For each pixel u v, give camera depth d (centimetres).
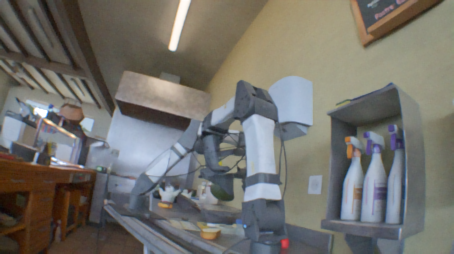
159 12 242.1
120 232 278.6
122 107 367.2
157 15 247.6
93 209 261.4
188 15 244.7
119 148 362.0
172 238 62.2
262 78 175.0
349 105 58.5
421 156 42.8
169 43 305.4
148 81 320.2
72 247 162.2
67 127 216.0
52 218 165.0
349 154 59.6
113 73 422.0
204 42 295.1
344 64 87.9
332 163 63.3
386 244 40.1
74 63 382.7
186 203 150.2
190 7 231.0
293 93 103.6
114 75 431.1
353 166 59.2
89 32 284.5
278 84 113.2
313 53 113.5
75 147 291.3
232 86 253.6
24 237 89.1
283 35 155.7
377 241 39.0
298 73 124.6
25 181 93.4
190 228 86.2
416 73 52.0
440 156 39.8
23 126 119.0
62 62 387.8
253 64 203.9
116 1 222.1
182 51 322.8
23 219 93.2
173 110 324.2
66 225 174.3
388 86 45.7
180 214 121.0
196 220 110.6
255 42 214.6
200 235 77.0
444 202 34.6
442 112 41.5
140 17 252.1
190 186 341.8
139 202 75.8
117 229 289.0
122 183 298.2
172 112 322.8
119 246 219.2
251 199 40.5
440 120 41.8
